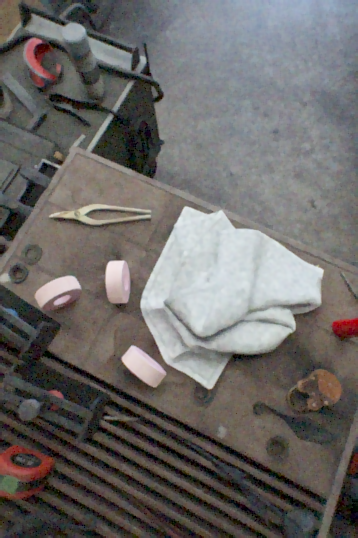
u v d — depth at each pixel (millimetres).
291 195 1679
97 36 1022
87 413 448
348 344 527
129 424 501
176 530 472
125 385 516
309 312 540
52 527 467
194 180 1707
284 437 494
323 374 494
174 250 563
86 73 919
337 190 1682
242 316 479
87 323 541
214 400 508
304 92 1834
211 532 470
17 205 645
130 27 1966
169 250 563
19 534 466
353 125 1776
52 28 1095
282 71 1872
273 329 500
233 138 1767
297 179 1701
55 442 503
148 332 536
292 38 1928
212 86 1853
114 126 1052
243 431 497
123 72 1018
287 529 432
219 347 476
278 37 1931
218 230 551
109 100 1018
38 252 570
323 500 485
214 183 1701
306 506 521
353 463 885
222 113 1807
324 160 1726
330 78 1854
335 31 1934
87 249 572
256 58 1897
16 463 440
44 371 519
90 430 496
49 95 997
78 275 561
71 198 597
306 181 1697
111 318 542
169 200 594
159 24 1969
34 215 590
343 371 516
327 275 555
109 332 537
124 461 503
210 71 1879
